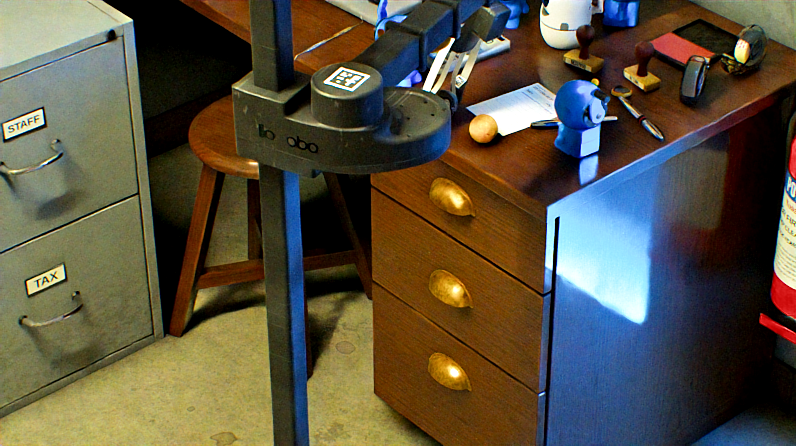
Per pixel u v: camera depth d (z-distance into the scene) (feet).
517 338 9.729
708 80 9.895
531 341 9.642
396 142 7.171
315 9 10.546
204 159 11.097
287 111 7.182
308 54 10.128
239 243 12.843
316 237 12.901
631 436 10.597
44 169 10.701
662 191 9.680
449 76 9.935
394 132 7.191
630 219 9.597
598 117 9.106
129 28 10.654
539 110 9.645
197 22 13.472
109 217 11.200
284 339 7.933
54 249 11.023
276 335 7.946
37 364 11.348
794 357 11.189
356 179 13.498
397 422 11.308
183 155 13.761
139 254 11.504
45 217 10.866
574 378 9.921
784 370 11.264
